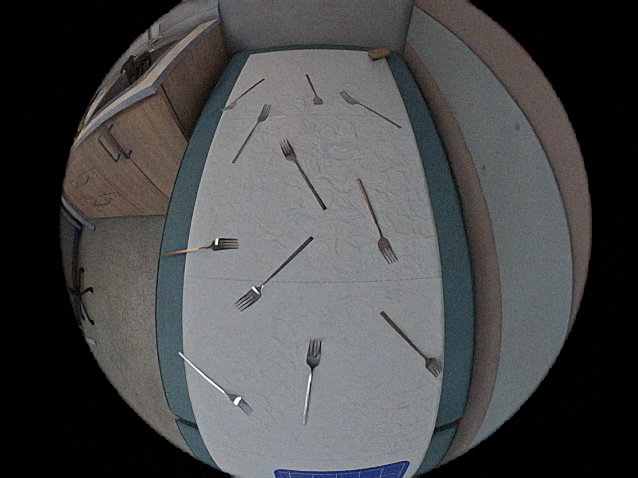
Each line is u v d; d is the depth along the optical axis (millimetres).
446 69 459
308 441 288
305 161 489
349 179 476
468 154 466
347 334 372
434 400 318
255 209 448
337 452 276
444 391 325
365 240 431
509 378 229
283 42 726
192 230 429
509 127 288
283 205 452
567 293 148
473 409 303
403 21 592
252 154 494
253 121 532
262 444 277
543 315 200
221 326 368
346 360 356
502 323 311
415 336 370
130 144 534
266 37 689
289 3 530
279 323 376
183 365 331
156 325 359
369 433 296
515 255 304
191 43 434
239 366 343
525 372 189
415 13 494
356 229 438
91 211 950
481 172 407
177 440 610
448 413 301
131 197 867
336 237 432
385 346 364
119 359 809
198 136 518
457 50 372
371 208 448
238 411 307
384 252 424
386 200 461
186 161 490
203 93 632
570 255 157
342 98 567
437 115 593
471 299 393
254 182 469
